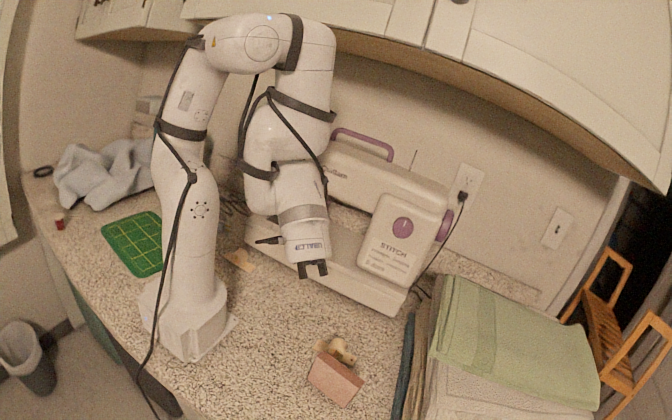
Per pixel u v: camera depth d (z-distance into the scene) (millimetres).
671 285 559
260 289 571
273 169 429
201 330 362
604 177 503
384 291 571
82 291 384
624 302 2740
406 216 520
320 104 356
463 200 639
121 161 710
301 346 470
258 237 659
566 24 240
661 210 2158
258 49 258
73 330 973
